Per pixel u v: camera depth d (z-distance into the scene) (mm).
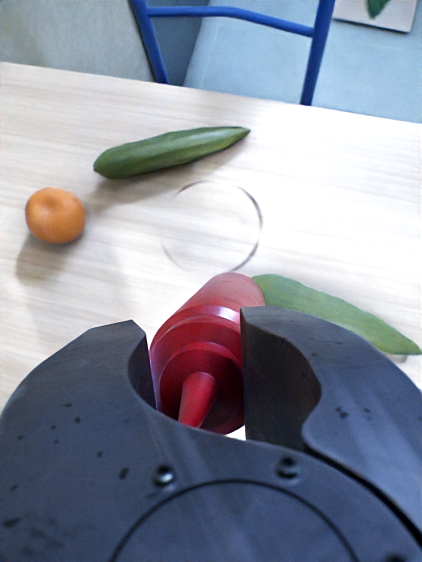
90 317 406
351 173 423
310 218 414
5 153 462
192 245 417
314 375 76
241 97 456
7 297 418
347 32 1347
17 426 65
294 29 632
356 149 430
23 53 571
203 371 142
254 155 437
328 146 433
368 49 1324
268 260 407
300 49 1344
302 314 115
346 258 401
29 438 62
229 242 415
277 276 365
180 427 62
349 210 413
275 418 105
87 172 447
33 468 55
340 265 400
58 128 465
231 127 430
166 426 62
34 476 54
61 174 449
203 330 150
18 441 61
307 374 81
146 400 104
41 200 388
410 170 419
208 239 417
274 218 417
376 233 405
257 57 1349
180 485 51
